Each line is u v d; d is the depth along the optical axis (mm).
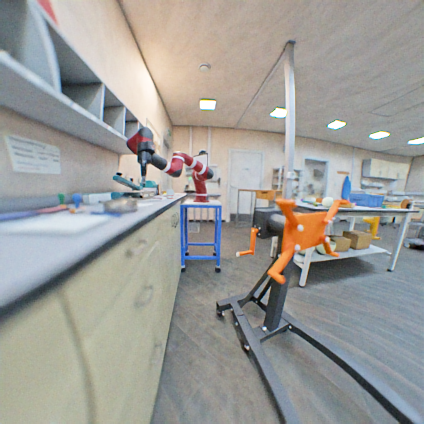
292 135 1411
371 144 3731
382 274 1433
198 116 3190
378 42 1220
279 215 750
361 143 3788
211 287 1396
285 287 722
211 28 1147
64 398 158
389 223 4193
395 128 2683
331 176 4292
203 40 1274
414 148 3729
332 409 512
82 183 826
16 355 117
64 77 524
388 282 1287
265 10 1004
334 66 1447
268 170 4094
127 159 1433
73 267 165
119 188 1307
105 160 1060
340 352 594
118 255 320
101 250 231
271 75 1732
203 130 3771
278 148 4010
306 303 1134
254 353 634
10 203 425
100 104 595
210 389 562
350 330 823
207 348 781
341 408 517
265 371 542
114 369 247
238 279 1535
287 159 1465
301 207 1366
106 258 272
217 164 3954
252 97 2357
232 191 4111
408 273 1436
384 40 1212
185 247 1874
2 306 96
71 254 174
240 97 2385
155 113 2217
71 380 163
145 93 1709
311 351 720
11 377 117
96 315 220
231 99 2466
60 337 149
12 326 113
